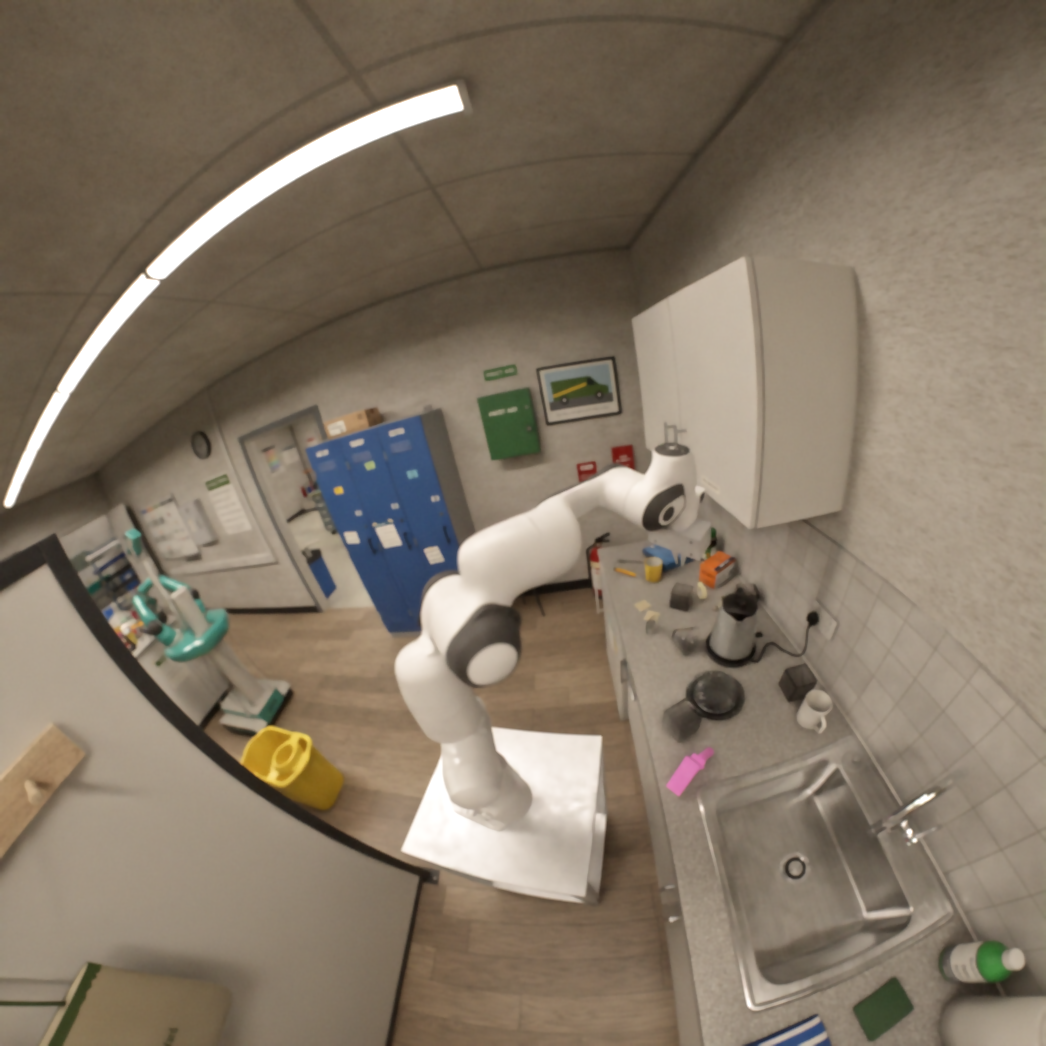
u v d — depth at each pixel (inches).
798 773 21.62
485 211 43.44
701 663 38.00
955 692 11.28
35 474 47.18
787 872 15.91
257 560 115.83
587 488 23.82
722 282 21.95
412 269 61.87
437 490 81.16
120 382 43.17
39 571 7.94
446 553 88.97
